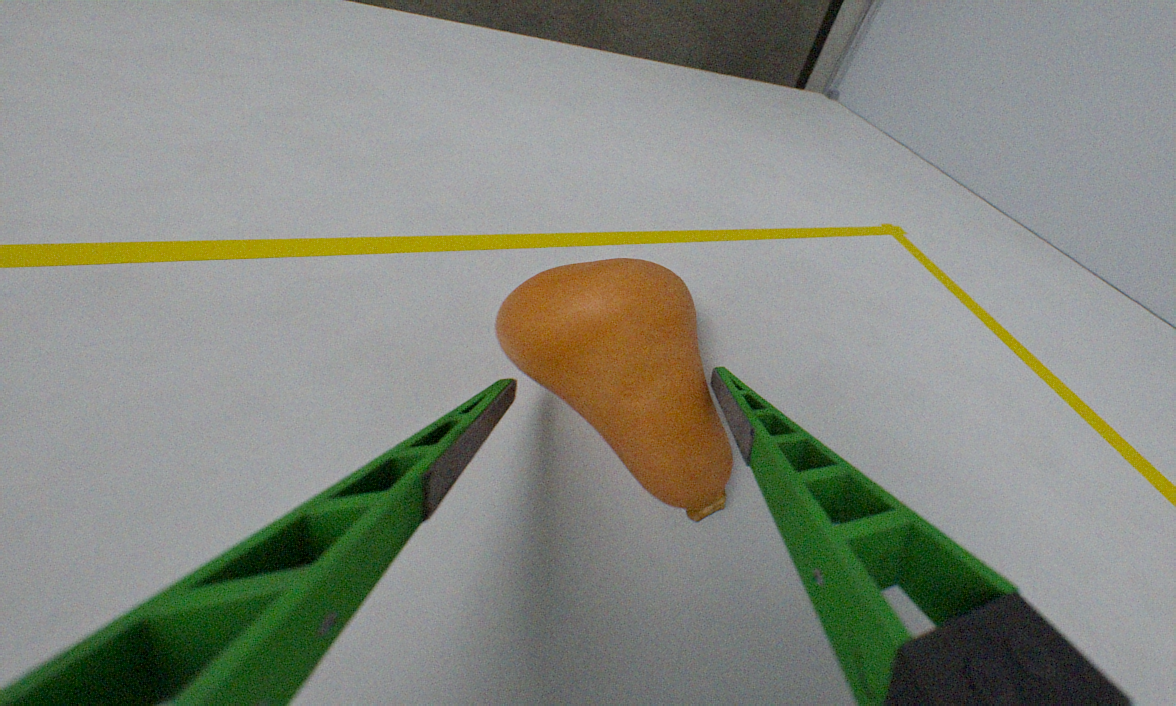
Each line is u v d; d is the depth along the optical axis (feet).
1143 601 0.421
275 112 0.682
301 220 0.513
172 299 0.392
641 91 1.346
